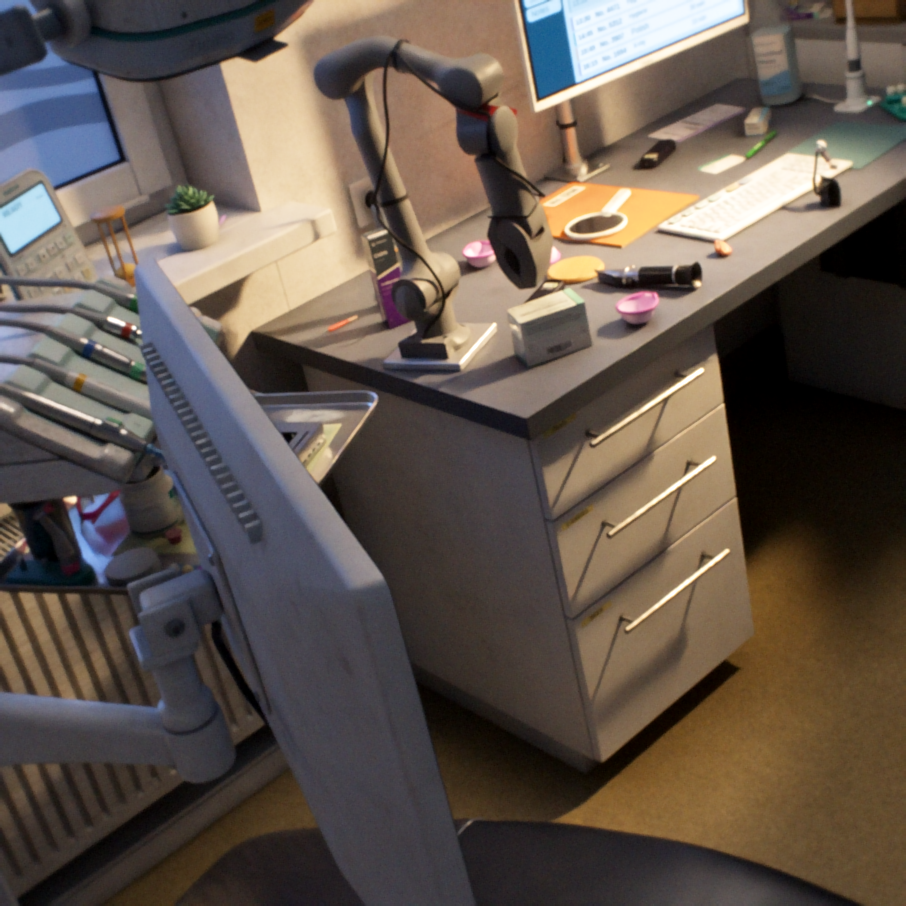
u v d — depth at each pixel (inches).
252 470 28.44
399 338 96.43
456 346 91.42
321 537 24.74
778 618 110.46
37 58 40.98
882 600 109.78
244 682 40.44
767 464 129.93
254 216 100.91
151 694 96.27
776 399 139.83
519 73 114.32
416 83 107.82
